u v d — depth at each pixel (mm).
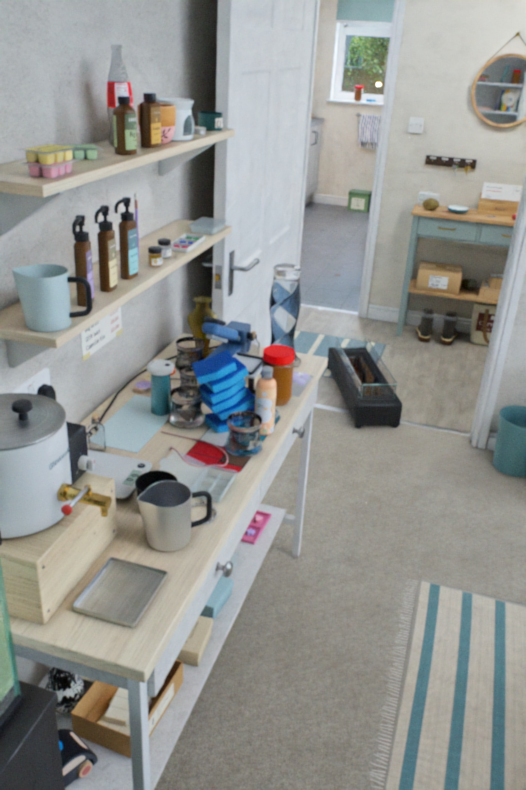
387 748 1880
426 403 3703
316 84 7575
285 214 2862
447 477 3078
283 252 2935
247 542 2329
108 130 1712
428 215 4149
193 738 1881
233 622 2036
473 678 2102
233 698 2001
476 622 2307
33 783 1098
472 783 1802
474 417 3326
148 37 1819
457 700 2029
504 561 2593
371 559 2566
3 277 1424
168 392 1827
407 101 4173
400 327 4499
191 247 1888
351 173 7856
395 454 3229
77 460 1303
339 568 2514
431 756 1865
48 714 1099
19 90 1368
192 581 1298
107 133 1710
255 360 2081
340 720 1953
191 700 1772
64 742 1562
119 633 1178
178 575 1310
